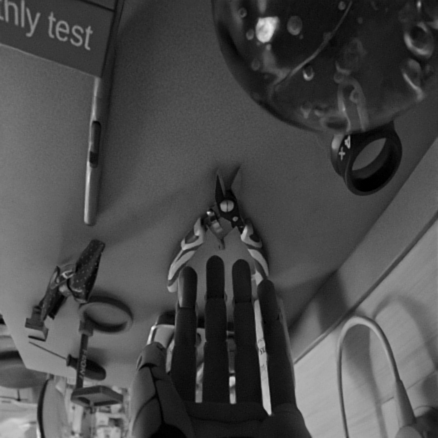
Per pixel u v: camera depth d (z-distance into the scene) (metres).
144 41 0.165
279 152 0.227
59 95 0.178
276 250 0.304
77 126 0.195
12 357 1.758
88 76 0.174
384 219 0.279
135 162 0.221
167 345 0.425
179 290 0.196
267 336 0.173
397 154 0.176
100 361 0.461
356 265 0.311
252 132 0.214
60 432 1.692
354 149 0.172
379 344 0.271
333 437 0.304
